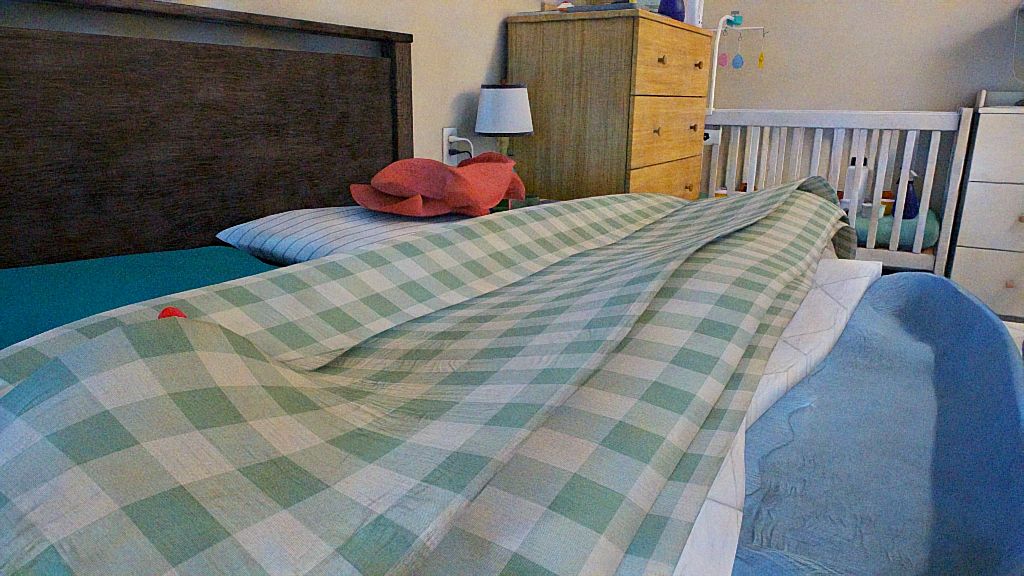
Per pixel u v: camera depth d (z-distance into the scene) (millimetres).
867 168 3289
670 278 631
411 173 1435
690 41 2498
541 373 420
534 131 2324
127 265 978
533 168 2356
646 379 439
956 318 1048
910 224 2987
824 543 587
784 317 598
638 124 2182
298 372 453
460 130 2182
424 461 320
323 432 351
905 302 1219
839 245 1478
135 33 1275
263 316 586
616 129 2176
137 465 271
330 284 673
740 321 534
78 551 226
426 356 522
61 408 297
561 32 2200
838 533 601
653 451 363
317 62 1580
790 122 3074
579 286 682
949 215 2836
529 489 325
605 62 2148
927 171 2856
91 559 226
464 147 2214
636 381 436
